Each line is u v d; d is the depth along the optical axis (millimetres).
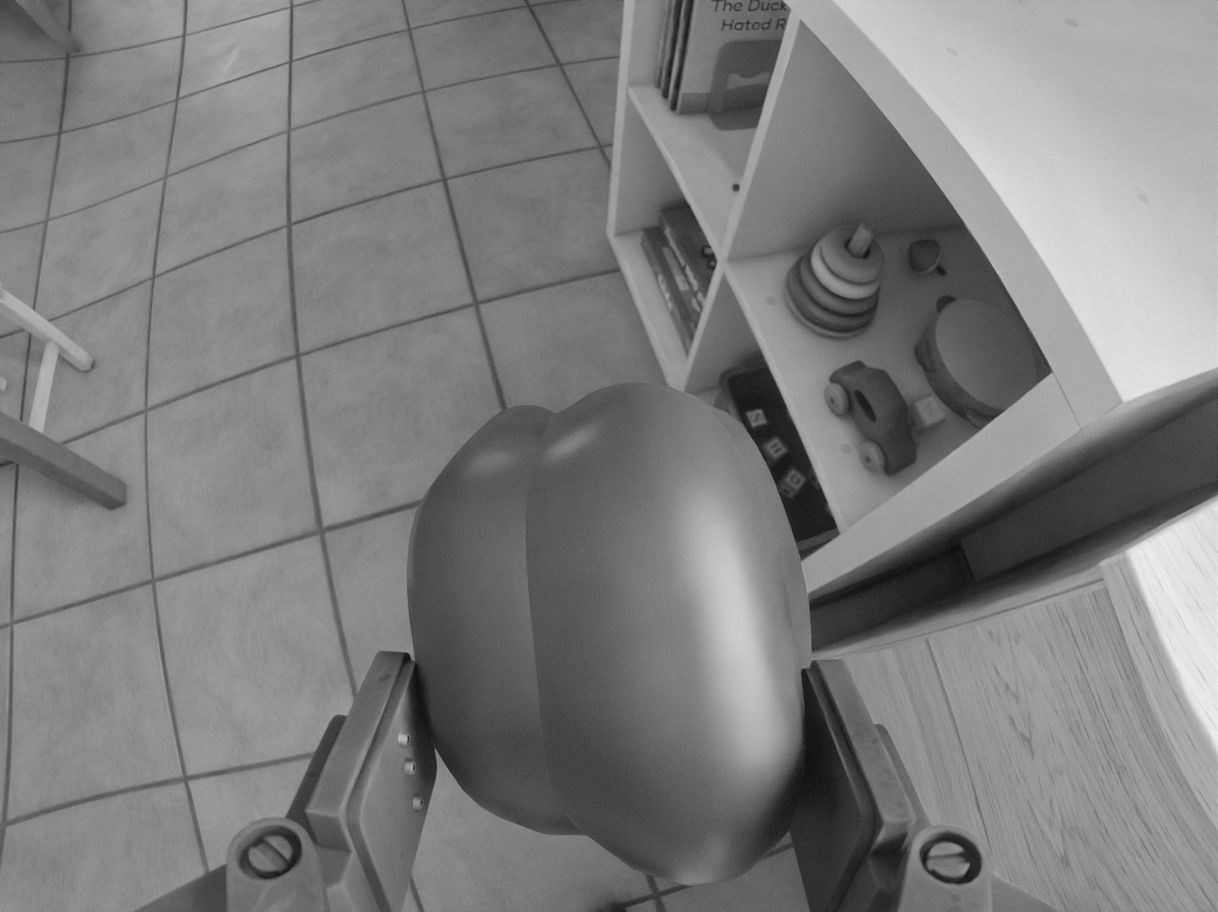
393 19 1497
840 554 653
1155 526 370
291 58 1436
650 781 86
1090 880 287
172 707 886
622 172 1023
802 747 96
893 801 77
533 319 1151
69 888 773
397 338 1127
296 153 1292
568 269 1192
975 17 382
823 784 93
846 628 989
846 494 644
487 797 99
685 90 778
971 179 323
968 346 667
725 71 755
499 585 96
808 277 670
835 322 680
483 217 1229
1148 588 221
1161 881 245
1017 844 349
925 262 718
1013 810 351
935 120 331
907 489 501
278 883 64
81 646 902
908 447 629
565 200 1252
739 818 86
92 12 1509
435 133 1316
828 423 670
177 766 852
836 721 95
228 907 59
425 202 1240
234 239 1201
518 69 1407
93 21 1495
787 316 713
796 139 562
